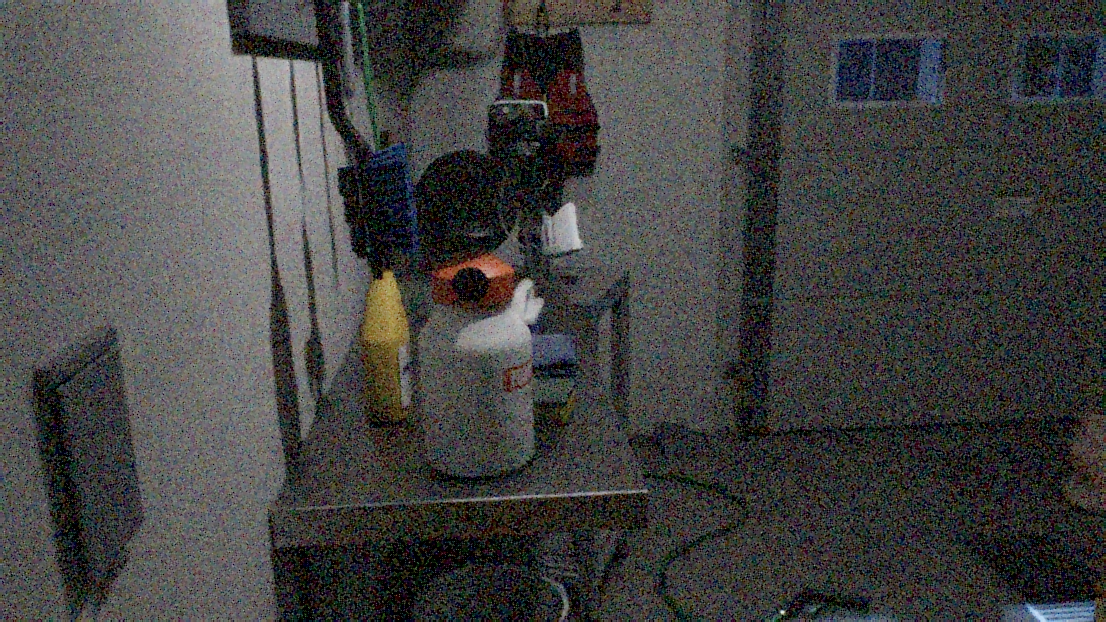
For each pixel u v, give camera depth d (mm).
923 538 2656
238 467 837
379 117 2118
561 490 970
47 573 474
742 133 3185
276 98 1050
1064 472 3073
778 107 3113
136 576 591
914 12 3068
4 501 435
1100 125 3219
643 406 3443
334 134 1457
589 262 3283
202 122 767
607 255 3282
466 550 1954
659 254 3296
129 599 578
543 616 1830
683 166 3221
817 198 3207
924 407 3449
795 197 3200
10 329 446
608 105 3146
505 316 988
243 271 879
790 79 3093
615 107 3149
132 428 593
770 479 3061
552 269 2391
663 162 3211
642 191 3232
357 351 1482
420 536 958
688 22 3095
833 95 3114
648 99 3151
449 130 3126
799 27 3051
